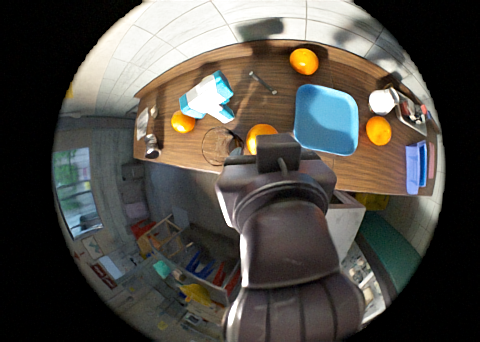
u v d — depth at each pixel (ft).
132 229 4.589
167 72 1.034
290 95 0.876
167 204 5.254
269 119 0.962
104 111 1.385
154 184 5.431
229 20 0.423
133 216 5.094
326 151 0.787
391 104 0.338
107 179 3.486
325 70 0.719
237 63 0.953
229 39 0.681
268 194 0.205
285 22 0.401
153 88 1.354
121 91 1.036
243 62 0.934
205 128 1.151
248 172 0.287
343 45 0.406
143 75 0.932
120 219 4.145
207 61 0.983
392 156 0.599
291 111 0.898
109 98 0.999
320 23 0.285
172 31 0.398
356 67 0.561
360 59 0.420
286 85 0.868
